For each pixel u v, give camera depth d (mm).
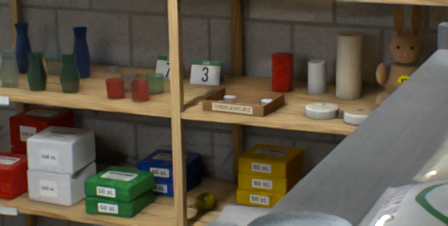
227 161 3771
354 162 1465
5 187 3592
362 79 3500
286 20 3553
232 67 3624
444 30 2129
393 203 1172
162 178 3603
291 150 3538
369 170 1432
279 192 3459
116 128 3915
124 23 3792
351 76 3301
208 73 3538
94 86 3541
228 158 3767
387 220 1120
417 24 3161
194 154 3695
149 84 3551
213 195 3466
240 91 3334
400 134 1587
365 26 3452
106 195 3429
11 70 3782
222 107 3193
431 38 3377
